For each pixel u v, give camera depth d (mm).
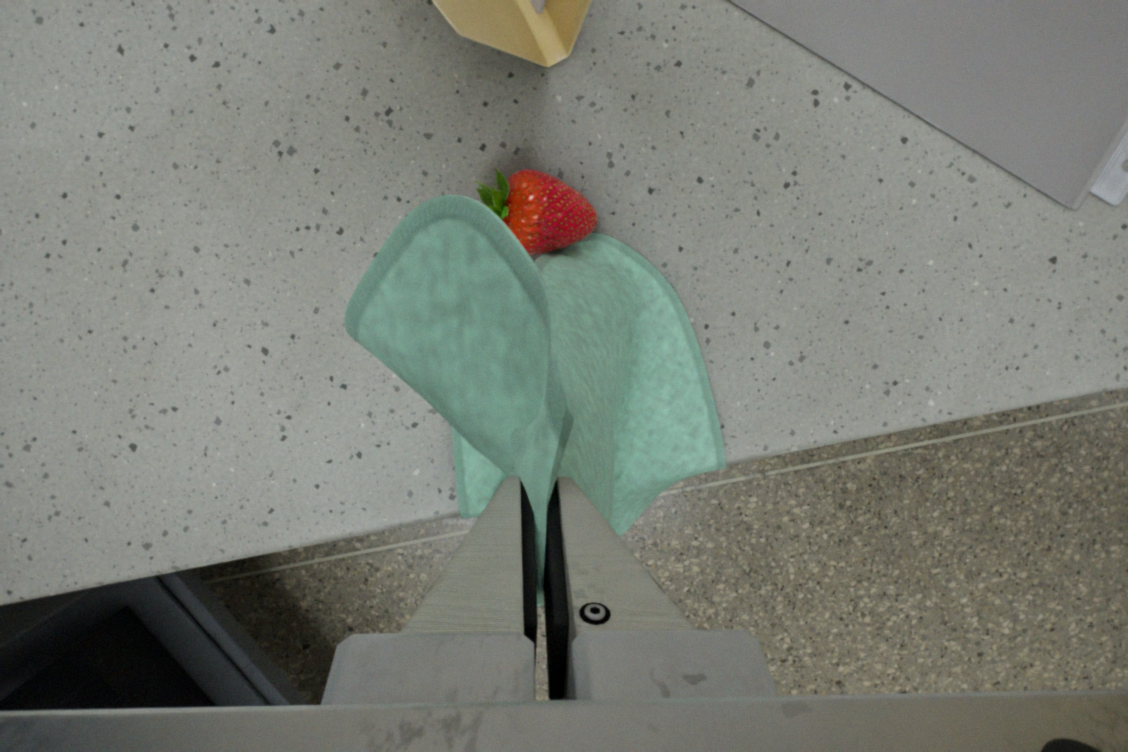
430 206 127
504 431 122
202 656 871
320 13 295
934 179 307
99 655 783
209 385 312
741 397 317
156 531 319
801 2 297
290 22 296
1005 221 310
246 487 318
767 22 298
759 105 303
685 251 309
